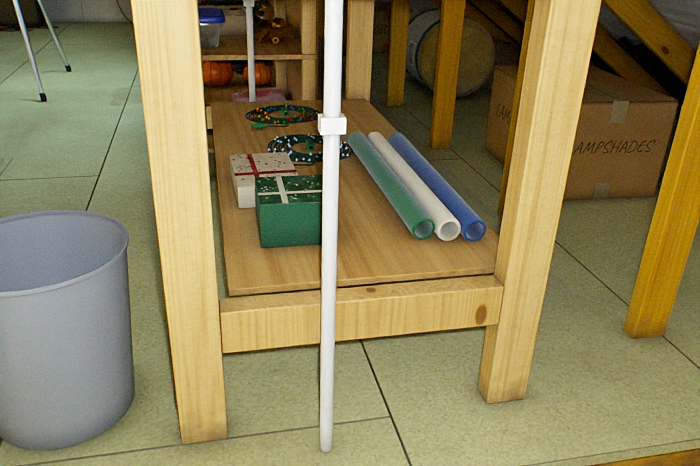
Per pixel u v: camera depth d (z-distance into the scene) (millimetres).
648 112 1805
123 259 929
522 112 877
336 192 776
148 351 1172
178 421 1010
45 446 943
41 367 872
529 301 989
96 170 2001
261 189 1052
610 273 1492
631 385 1124
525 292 979
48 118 2499
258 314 894
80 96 2819
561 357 1192
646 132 1832
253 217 1140
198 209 804
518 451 974
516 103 1651
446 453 965
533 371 1151
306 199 1019
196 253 830
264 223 1012
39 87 2698
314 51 1950
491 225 1715
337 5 679
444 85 2206
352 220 1141
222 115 1734
